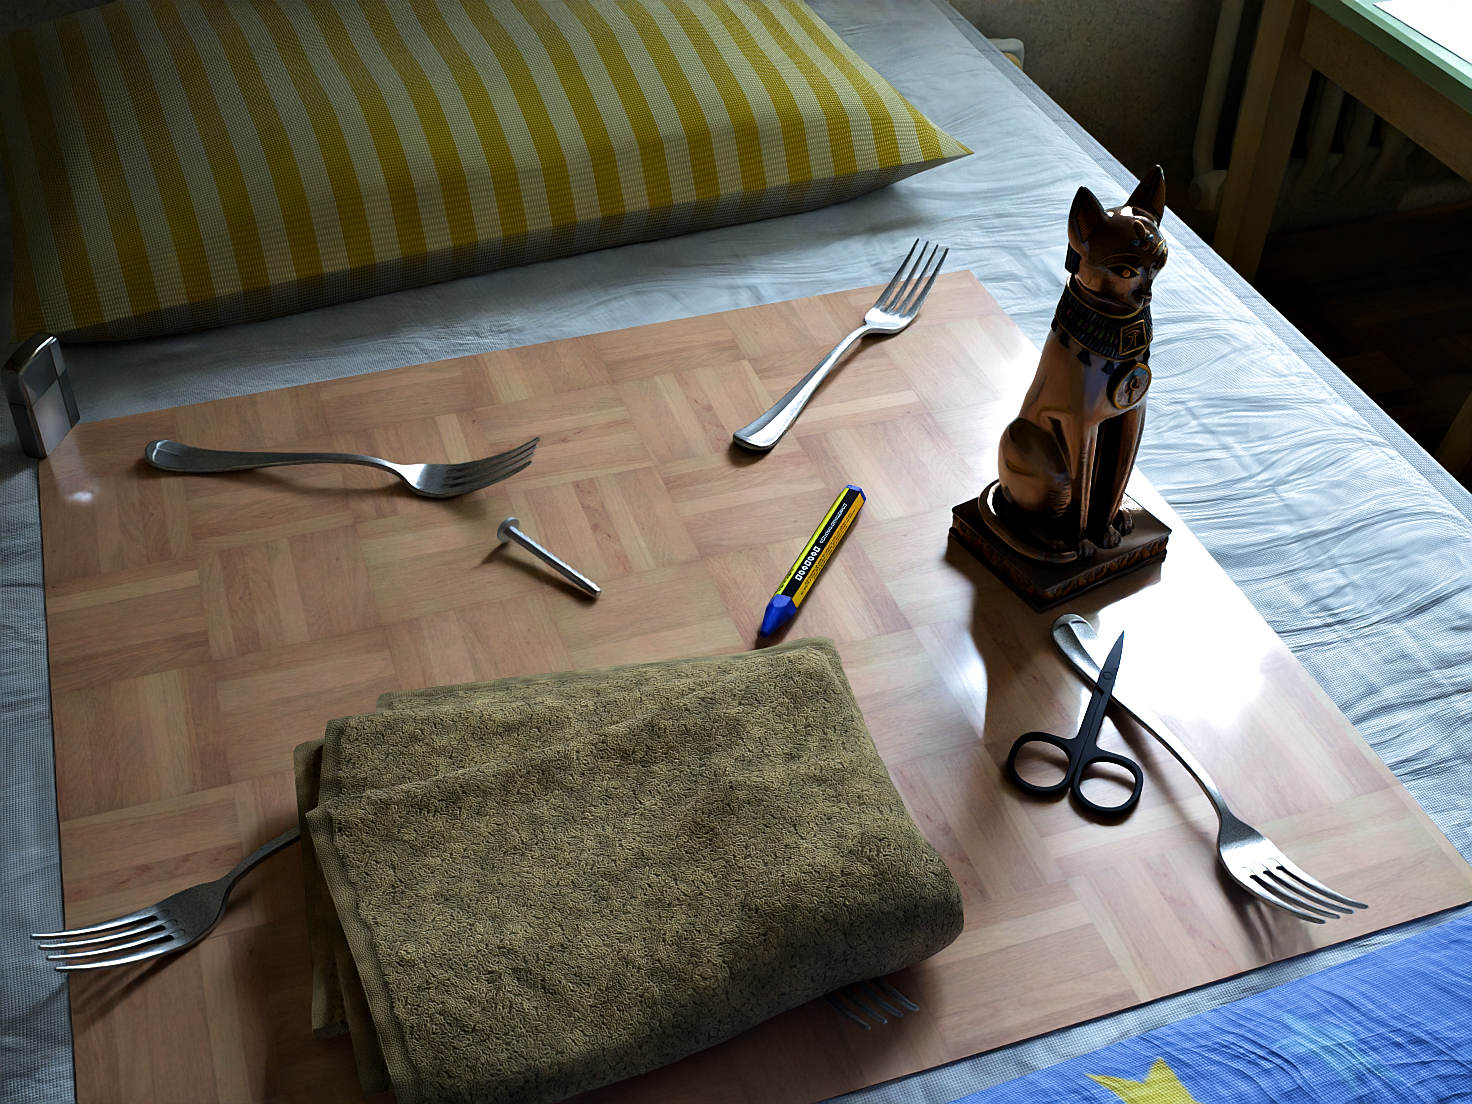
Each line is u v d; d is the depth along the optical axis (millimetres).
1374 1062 557
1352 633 793
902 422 913
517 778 671
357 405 917
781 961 609
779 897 619
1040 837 698
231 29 1046
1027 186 1105
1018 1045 624
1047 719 748
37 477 868
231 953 648
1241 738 741
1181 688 764
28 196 984
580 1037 594
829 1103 605
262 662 767
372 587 807
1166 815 707
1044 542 804
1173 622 797
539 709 713
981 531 820
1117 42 1646
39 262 928
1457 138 1246
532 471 876
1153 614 801
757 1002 608
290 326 977
